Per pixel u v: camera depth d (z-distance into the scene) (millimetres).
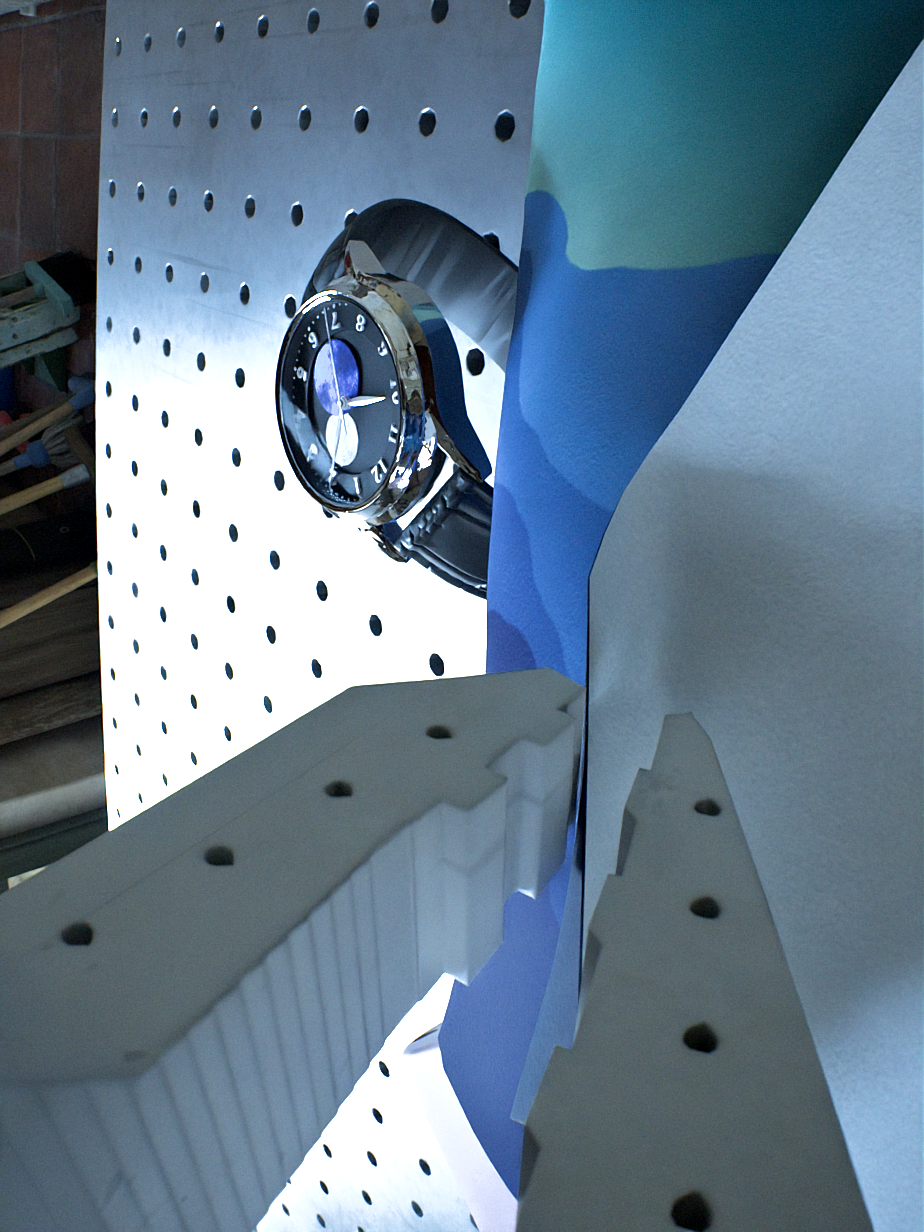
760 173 115
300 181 250
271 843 60
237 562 311
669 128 122
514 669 124
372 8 219
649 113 125
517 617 125
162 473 342
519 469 128
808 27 115
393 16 212
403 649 252
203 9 272
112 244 345
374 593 257
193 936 52
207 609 333
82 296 2117
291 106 247
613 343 121
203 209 291
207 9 271
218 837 60
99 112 2072
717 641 89
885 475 79
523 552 125
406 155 217
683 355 115
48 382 2557
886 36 111
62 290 2111
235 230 278
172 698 371
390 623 254
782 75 116
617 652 92
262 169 263
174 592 352
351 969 61
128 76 316
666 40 124
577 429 121
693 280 117
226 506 310
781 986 51
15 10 2391
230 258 283
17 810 1688
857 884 78
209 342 301
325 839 61
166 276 317
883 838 76
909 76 81
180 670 360
